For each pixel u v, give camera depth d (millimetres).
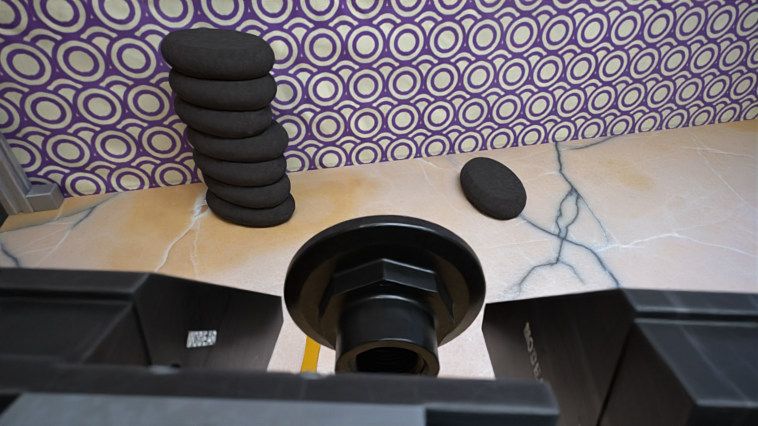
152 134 609
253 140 512
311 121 652
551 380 91
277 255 548
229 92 473
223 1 533
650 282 521
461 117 709
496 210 595
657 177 699
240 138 512
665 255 558
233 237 573
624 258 553
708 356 57
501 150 760
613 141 790
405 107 675
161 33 538
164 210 615
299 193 652
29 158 590
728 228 602
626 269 538
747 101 835
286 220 593
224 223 595
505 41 648
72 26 513
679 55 736
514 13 626
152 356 68
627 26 681
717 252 564
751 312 62
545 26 649
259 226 585
